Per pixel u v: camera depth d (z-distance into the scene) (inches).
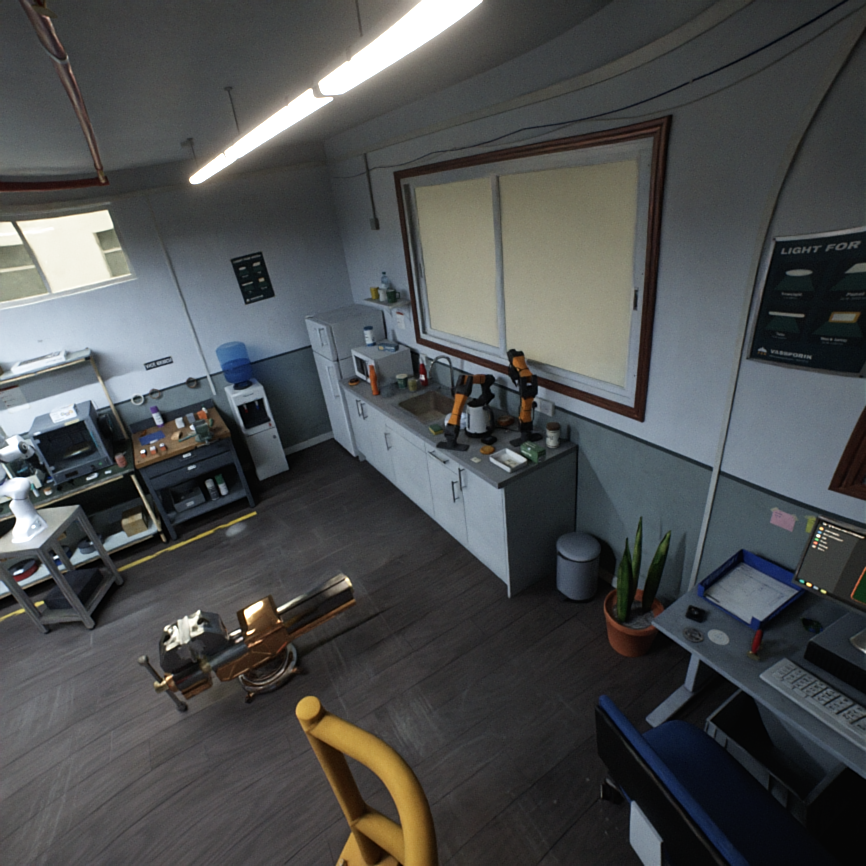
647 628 94.24
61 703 109.64
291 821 81.18
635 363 89.03
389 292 151.21
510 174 100.02
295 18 52.22
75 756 98.38
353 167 155.21
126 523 153.59
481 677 100.40
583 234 89.89
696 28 63.10
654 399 88.06
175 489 173.79
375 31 34.84
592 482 110.37
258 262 170.93
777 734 80.50
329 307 189.85
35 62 59.64
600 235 86.75
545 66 82.31
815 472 68.23
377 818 66.40
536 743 86.52
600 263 88.98
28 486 116.63
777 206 61.50
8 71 62.95
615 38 71.58
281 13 50.60
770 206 61.64
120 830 85.85
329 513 160.76
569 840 73.82
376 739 52.44
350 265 184.56
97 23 50.39
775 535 76.31
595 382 99.92
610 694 92.36
